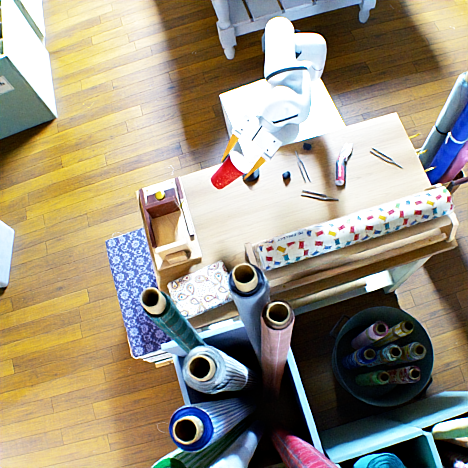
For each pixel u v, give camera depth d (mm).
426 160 1898
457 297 2173
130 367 2251
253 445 1145
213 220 1563
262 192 1573
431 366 1756
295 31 1305
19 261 2481
